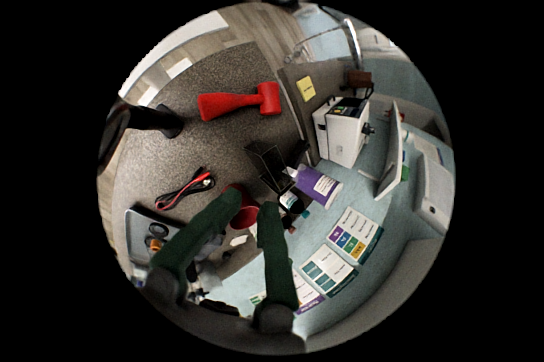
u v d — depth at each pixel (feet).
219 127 0.524
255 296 0.773
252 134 0.698
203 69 0.248
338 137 0.946
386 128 1.244
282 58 2.201
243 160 0.759
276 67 2.391
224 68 0.315
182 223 0.587
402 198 0.642
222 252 1.143
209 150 0.552
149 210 0.336
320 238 1.039
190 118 0.376
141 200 0.275
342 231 0.941
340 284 0.550
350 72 0.834
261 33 1.065
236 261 1.221
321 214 1.217
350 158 1.025
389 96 1.639
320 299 0.514
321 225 1.132
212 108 0.341
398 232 0.498
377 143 1.251
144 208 0.300
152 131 0.238
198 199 0.634
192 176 0.540
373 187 0.998
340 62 0.760
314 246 1.012
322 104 1.040
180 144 0.403
